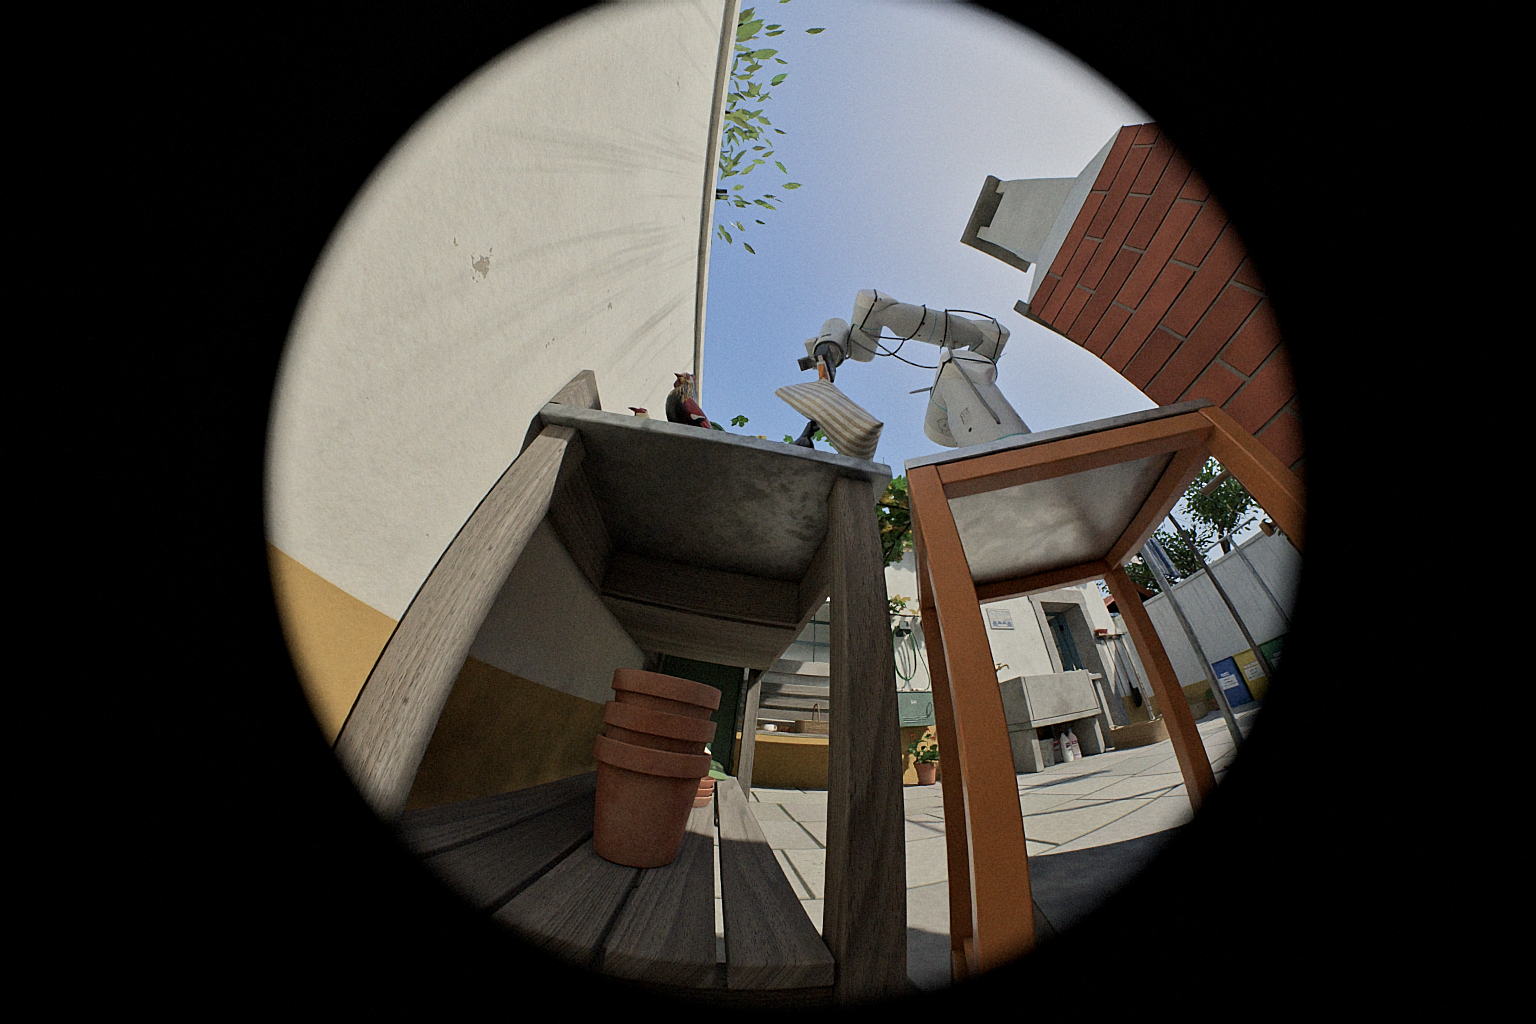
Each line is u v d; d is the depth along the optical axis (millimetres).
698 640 862
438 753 250
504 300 309
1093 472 284
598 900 161
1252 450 152
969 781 132
